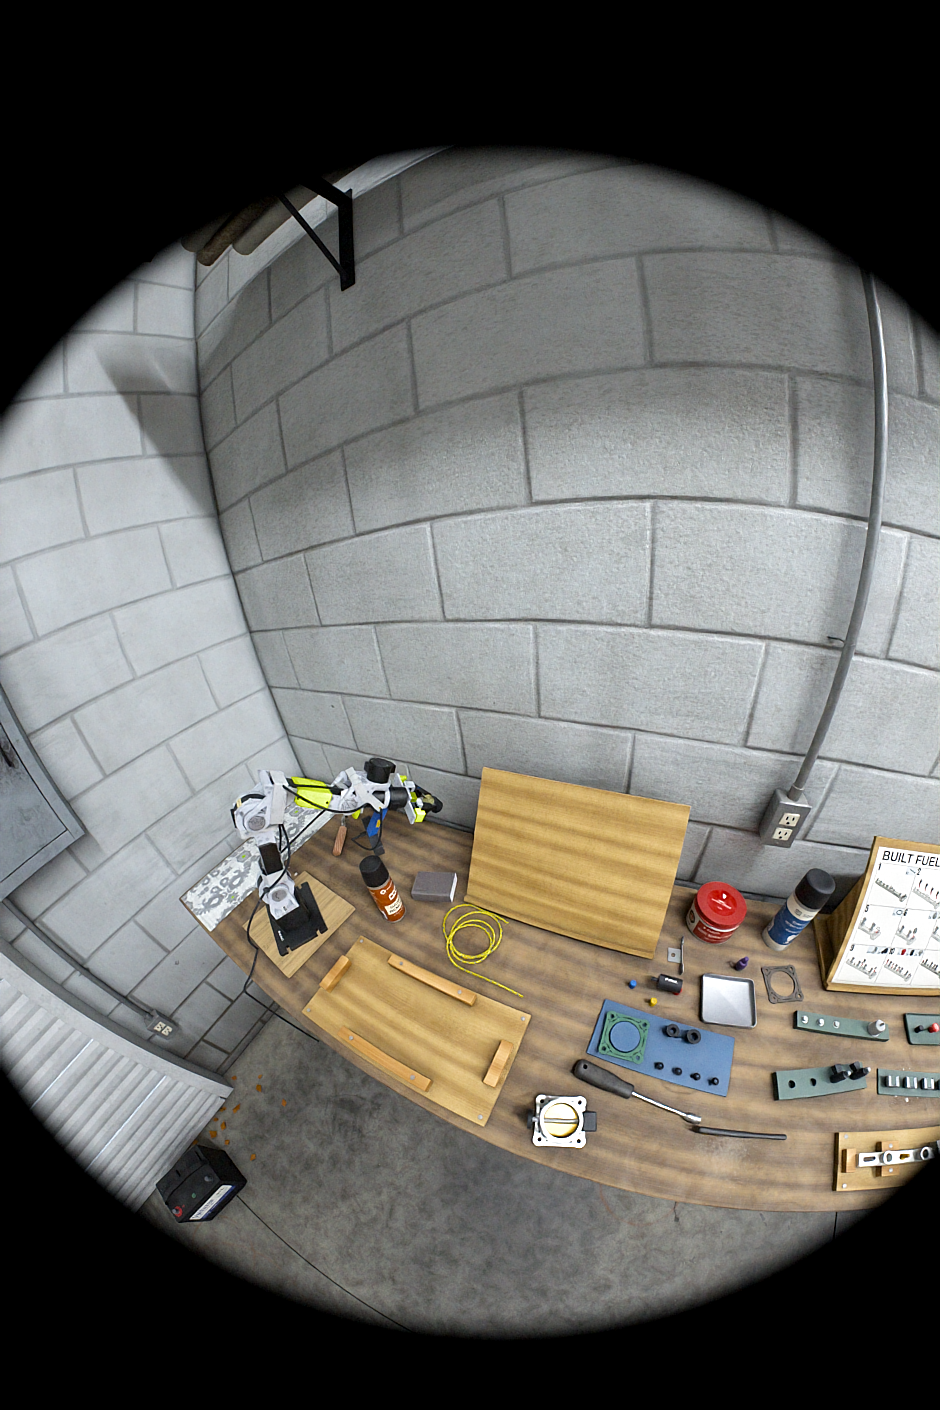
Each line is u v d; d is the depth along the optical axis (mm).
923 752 398
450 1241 506
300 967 637
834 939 530
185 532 723
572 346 348
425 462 530
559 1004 566
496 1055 470
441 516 577
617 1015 524
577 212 202
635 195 158
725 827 660
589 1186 647
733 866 695
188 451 640
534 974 623
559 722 705
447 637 707
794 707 488
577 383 379
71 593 487
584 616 572
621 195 164
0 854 335
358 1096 931
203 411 615
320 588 780
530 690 692
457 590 642
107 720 634
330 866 898
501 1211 598
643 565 490
